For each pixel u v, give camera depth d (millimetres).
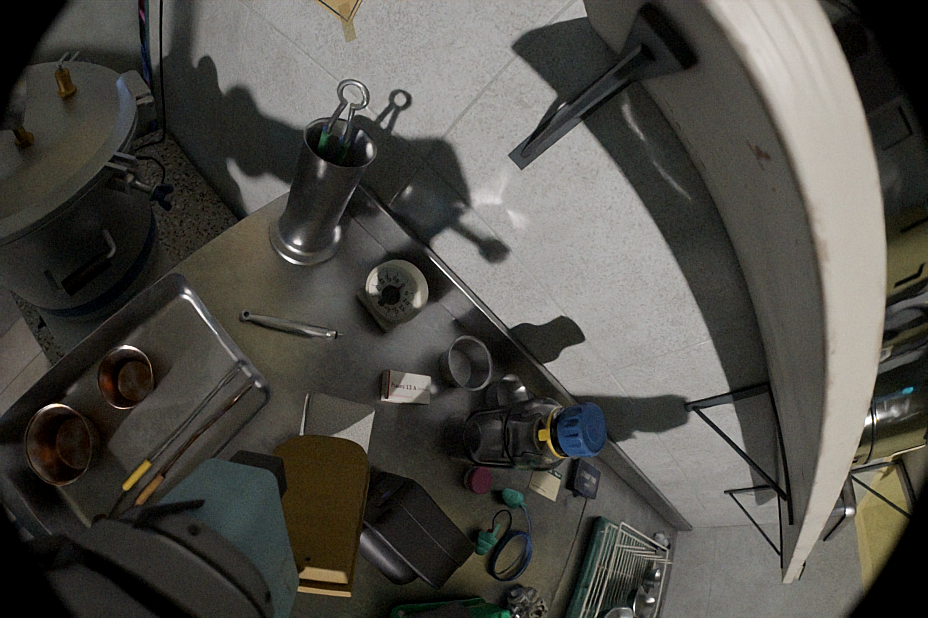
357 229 422
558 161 265
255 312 294
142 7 353
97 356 156
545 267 357
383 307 369
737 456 401
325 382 319
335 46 258
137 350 175
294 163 421
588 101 119
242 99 365
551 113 236
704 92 60
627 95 193
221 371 248
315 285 353
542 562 389
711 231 228
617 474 608
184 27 282
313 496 168
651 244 273
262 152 435
